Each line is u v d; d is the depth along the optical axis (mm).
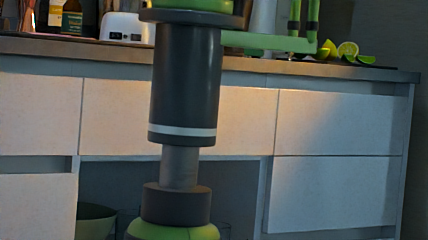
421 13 2319
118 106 1746
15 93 1610
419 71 2319
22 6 2045
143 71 1829
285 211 2049
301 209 2080
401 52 2366
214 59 1413
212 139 1432
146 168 2336
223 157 1948
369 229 2301
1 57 1638
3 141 1606
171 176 1434
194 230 1413
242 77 1991
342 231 2241
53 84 1655
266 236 2085
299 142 2053
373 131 2202
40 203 1664
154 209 1421
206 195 1435
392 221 2280
